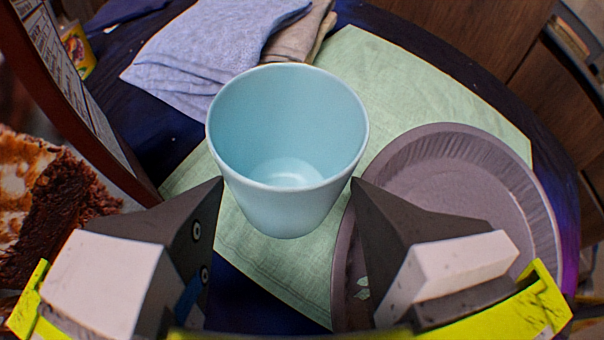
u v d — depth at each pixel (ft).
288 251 0.560
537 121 1.002
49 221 0.211
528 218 0.640
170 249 0.172
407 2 1.763
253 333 0.458
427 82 0.934
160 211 0.220
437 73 0.987
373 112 0.799
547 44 1.112
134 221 0.191
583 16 0.940
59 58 0.199
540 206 0.587
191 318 0.190
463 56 1.155
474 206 0.642
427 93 0.895
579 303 1.640
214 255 0.537
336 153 0.487
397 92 0.868
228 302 0.487
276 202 0.300
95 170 0.278
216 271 0.519
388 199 0.281
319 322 0.483
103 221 0.179
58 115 0.172
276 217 0.360
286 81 0.404
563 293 0.477
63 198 0.231
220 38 0.650
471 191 0.667
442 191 0.656
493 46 1.510
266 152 0.581
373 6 1.305
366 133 0.316
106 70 0.841
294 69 0.380
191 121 0.718
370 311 0.495
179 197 0.261
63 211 0.238
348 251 0.482
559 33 0.910
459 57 1.134
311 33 0.731
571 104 1.148
